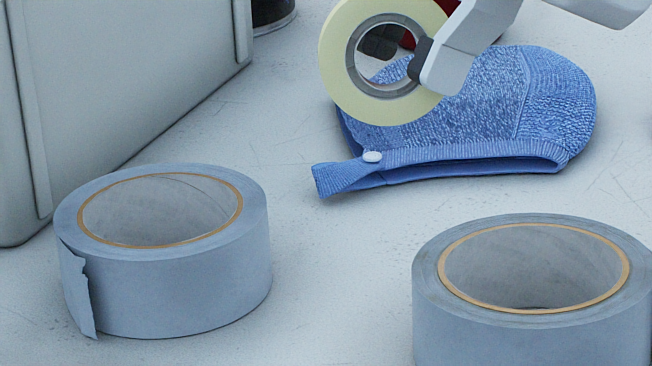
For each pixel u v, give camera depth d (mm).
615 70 1016
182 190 843
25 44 837
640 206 856
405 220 868
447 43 599
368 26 629
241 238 774
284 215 886
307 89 1036
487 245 757
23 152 862
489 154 896
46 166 878
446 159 899
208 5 1010
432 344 715
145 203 847
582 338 679
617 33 1069
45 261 866
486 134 911
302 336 774
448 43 599
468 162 915
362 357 753
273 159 950
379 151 914
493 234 755
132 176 842
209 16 1014
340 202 893
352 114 632
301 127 986
